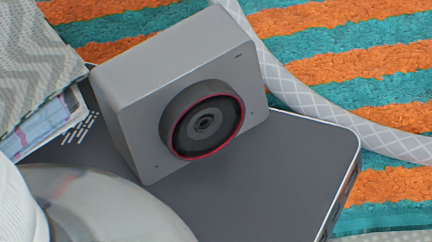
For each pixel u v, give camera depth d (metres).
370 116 0.491
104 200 0.245
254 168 0.463
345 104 0.496
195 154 0.455
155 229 0.241
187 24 0.448
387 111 0.491
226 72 0.444
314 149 0.465
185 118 0.438
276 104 0.502
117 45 0.535
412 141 0.465
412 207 0.461
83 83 0.503
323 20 0.527
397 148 0.467
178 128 0.440
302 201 0.451
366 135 0.471
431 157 0.463
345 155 0.461
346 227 0.459
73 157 0.479
